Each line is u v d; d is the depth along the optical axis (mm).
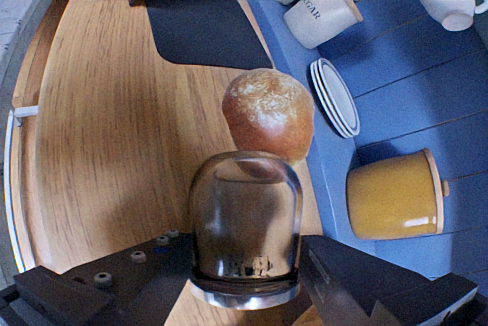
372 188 227
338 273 58
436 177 158
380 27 260
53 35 572
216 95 168
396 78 271
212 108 161
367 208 228
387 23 246
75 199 80
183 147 135
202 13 176
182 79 146
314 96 268
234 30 208
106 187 95
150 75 127
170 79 138
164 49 135
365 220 232
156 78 130
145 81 123
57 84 78
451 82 188
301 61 276
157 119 126
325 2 223
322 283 66
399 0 205
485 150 158
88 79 94
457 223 209
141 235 102
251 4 258
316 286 71
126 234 96
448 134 215
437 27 171
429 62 211
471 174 186
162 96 131
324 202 231
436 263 237
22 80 467
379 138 322
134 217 102
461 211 203
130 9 119
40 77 546
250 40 225
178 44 146
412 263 280
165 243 84
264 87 140
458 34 143
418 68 232
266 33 251
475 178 179
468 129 181
